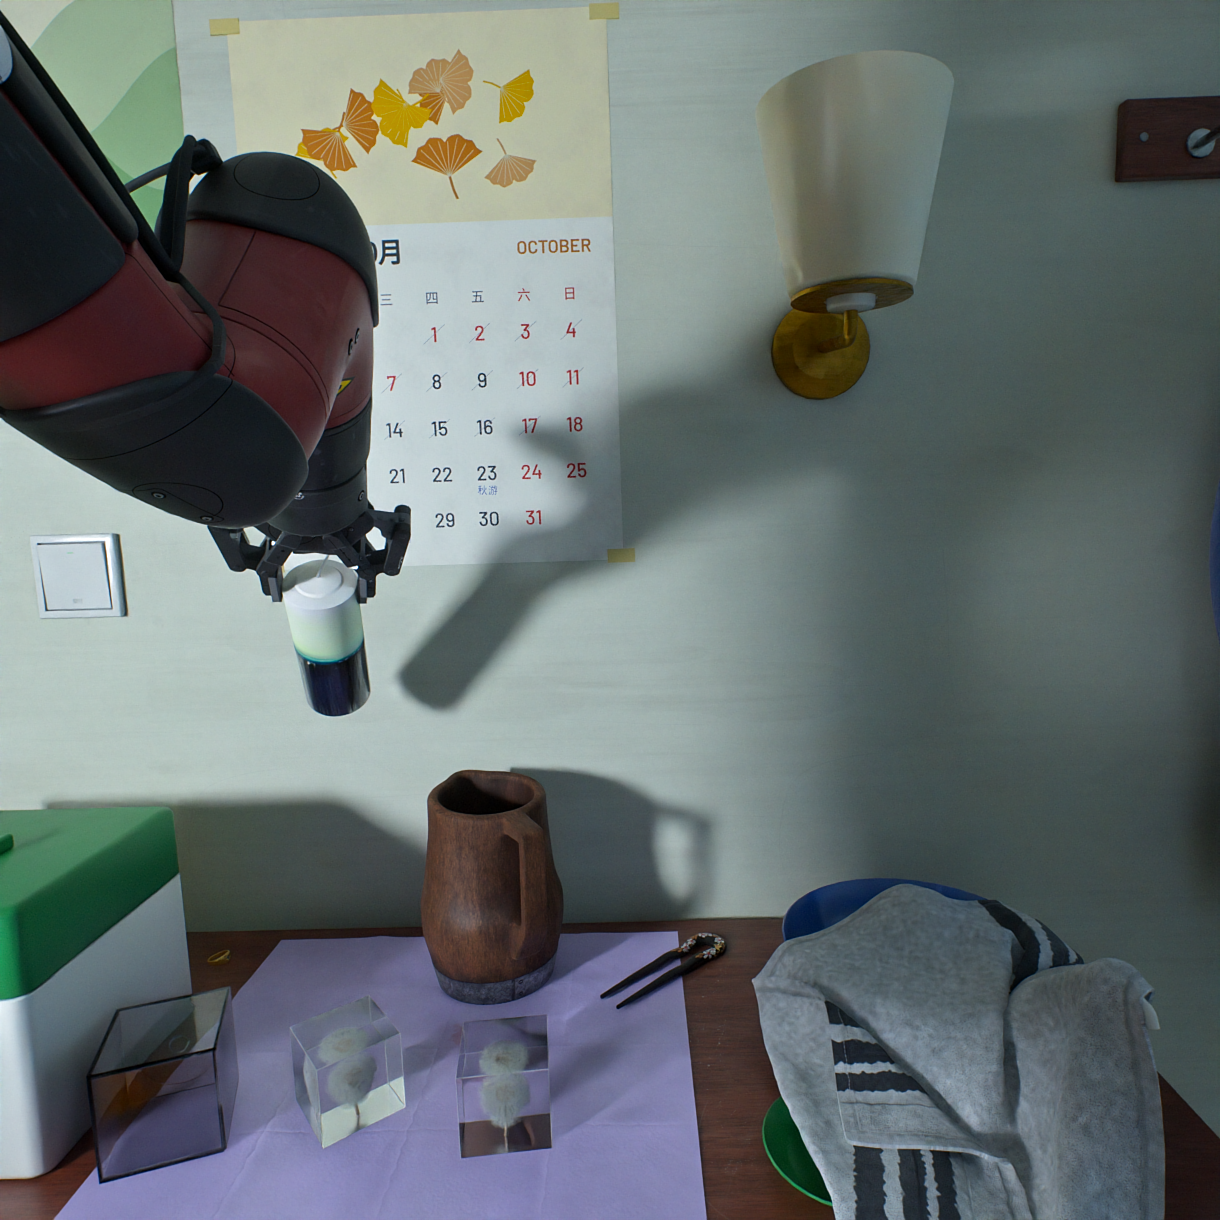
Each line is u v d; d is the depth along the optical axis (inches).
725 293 31.17
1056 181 30.52
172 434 11.53
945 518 32.13
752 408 31.69
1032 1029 22.07
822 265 25.11
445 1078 24.42
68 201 9.40
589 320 31.31
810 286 25.74
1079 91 30.12
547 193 30.75
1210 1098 35.09
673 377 31.58
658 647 32.92
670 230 30.90
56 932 21.73
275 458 13.13
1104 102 30.16
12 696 33.50
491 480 32.12
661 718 33.28
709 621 32.76
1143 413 31.54
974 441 31.75
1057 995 21.77
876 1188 19.05
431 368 31.61
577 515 32.25
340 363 15.13
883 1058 22.51
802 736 33.31
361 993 28.89
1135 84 30.07
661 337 31.40
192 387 11.25
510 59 30.18
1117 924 34.15
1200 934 34.17
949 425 31.68
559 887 29.58
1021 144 30.37
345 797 33.87
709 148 30.52
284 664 33.19
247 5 30.09
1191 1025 34.68
